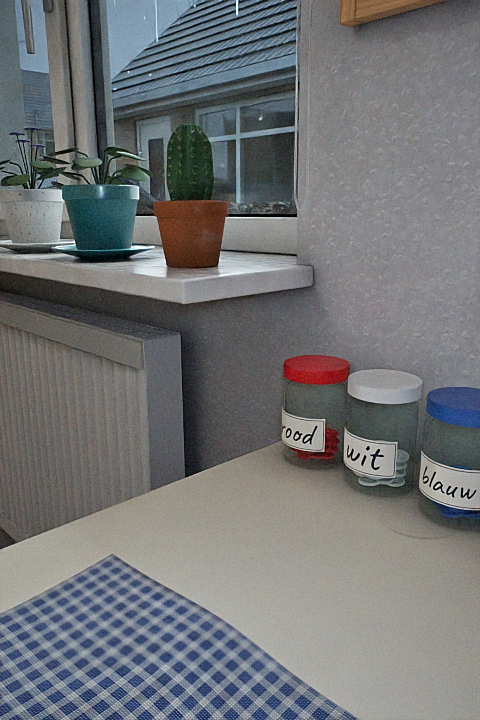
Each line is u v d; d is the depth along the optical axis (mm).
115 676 348
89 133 1221
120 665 356
